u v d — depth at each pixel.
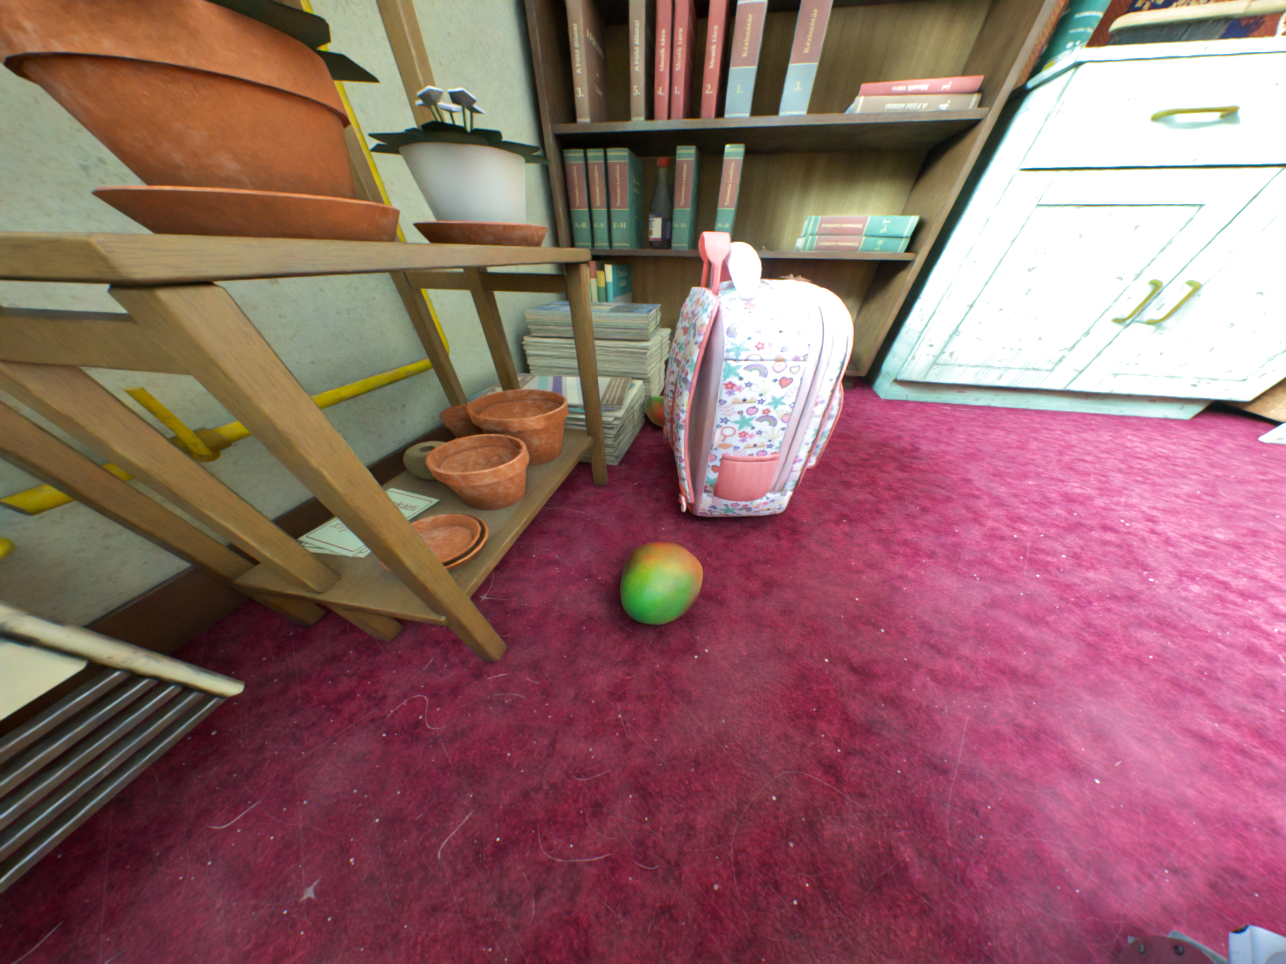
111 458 0.198
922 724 0.338
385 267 0.178
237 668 0.375
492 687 0.362
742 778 0.301
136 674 0.220
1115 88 0.596
